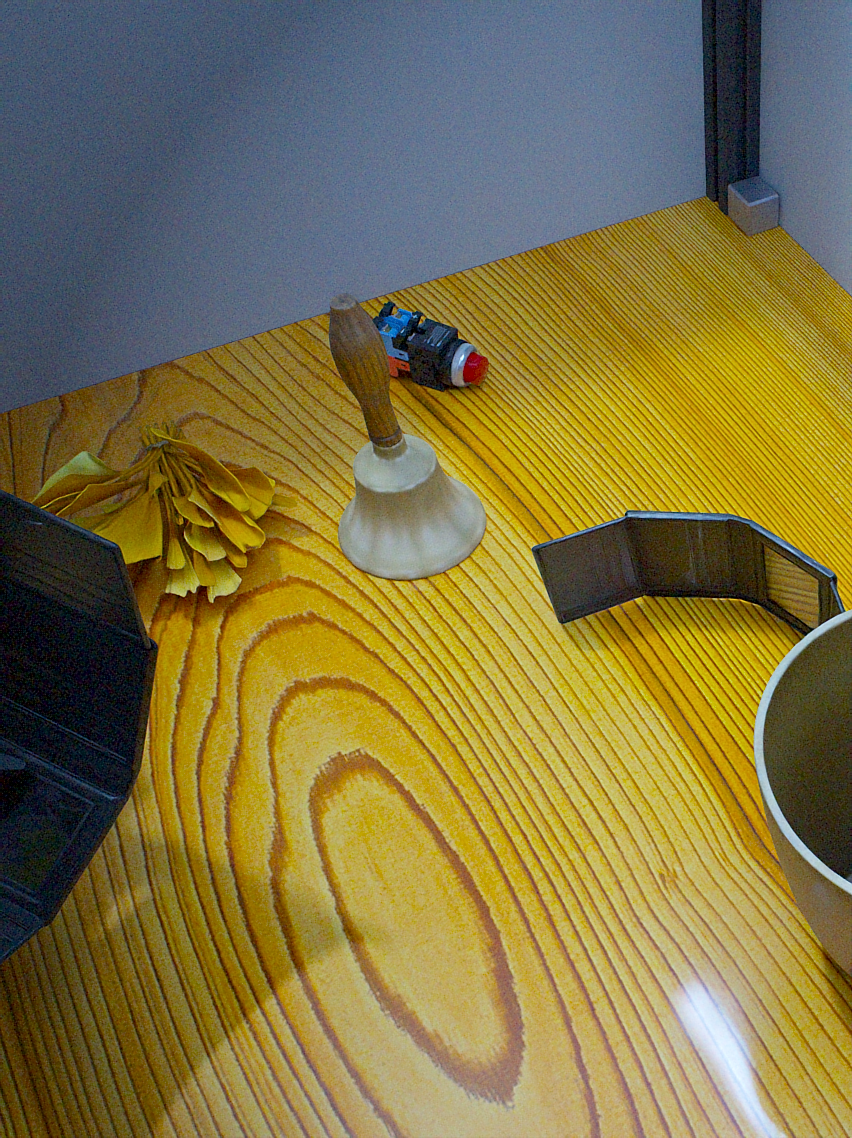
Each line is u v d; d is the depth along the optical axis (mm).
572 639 699
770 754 505
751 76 874
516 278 886
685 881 615
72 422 772
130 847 606
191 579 679
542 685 679
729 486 778
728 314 878
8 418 770
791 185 906
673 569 691
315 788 632
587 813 634
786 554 645
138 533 679
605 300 878
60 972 567
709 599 723
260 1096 541
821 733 554
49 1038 549
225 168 747
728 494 774
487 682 678
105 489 681
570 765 650
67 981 565
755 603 719
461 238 868
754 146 917
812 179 878
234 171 751
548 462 780
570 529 748
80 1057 545
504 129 830
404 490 689
